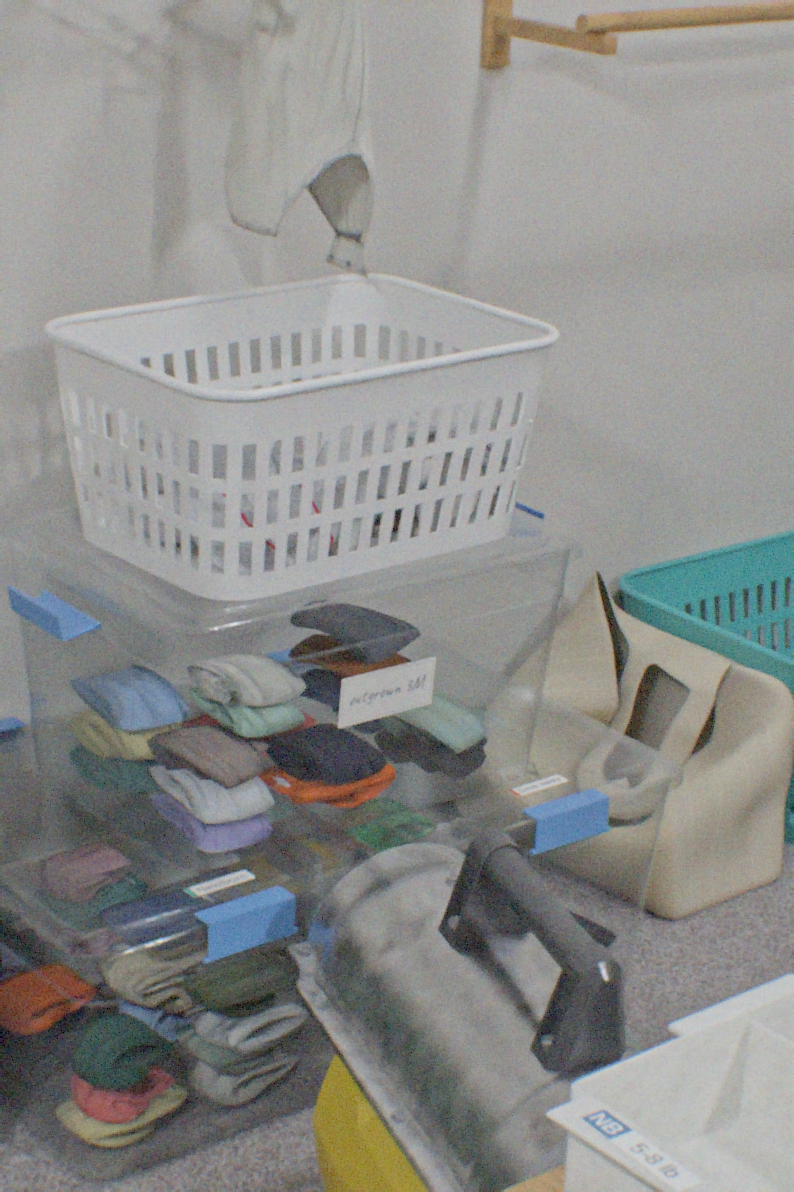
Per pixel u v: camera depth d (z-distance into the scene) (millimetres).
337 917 2368
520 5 3045
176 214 2822
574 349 3278
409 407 2481
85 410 2512
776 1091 1250
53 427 2805
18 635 2861
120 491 2507
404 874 2342
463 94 3031
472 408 2541
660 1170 1114
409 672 2563
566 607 3417
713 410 3482
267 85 2611
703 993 2904
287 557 2469
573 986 2091
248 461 2543
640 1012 2857
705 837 3067
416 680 2574
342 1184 2348
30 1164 2520
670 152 3279
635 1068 1207
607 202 3235
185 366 2682
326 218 2788
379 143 2973
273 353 2968
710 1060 1244
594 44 2880
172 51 2754
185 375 2685
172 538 2456
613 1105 1204
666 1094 1229
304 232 2943
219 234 2868
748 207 3403
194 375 2906
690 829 3052
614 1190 1168
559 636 3295
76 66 2684
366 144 2631
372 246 3014
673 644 3297
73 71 2684
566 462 3332
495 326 2685
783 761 3114
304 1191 2495
